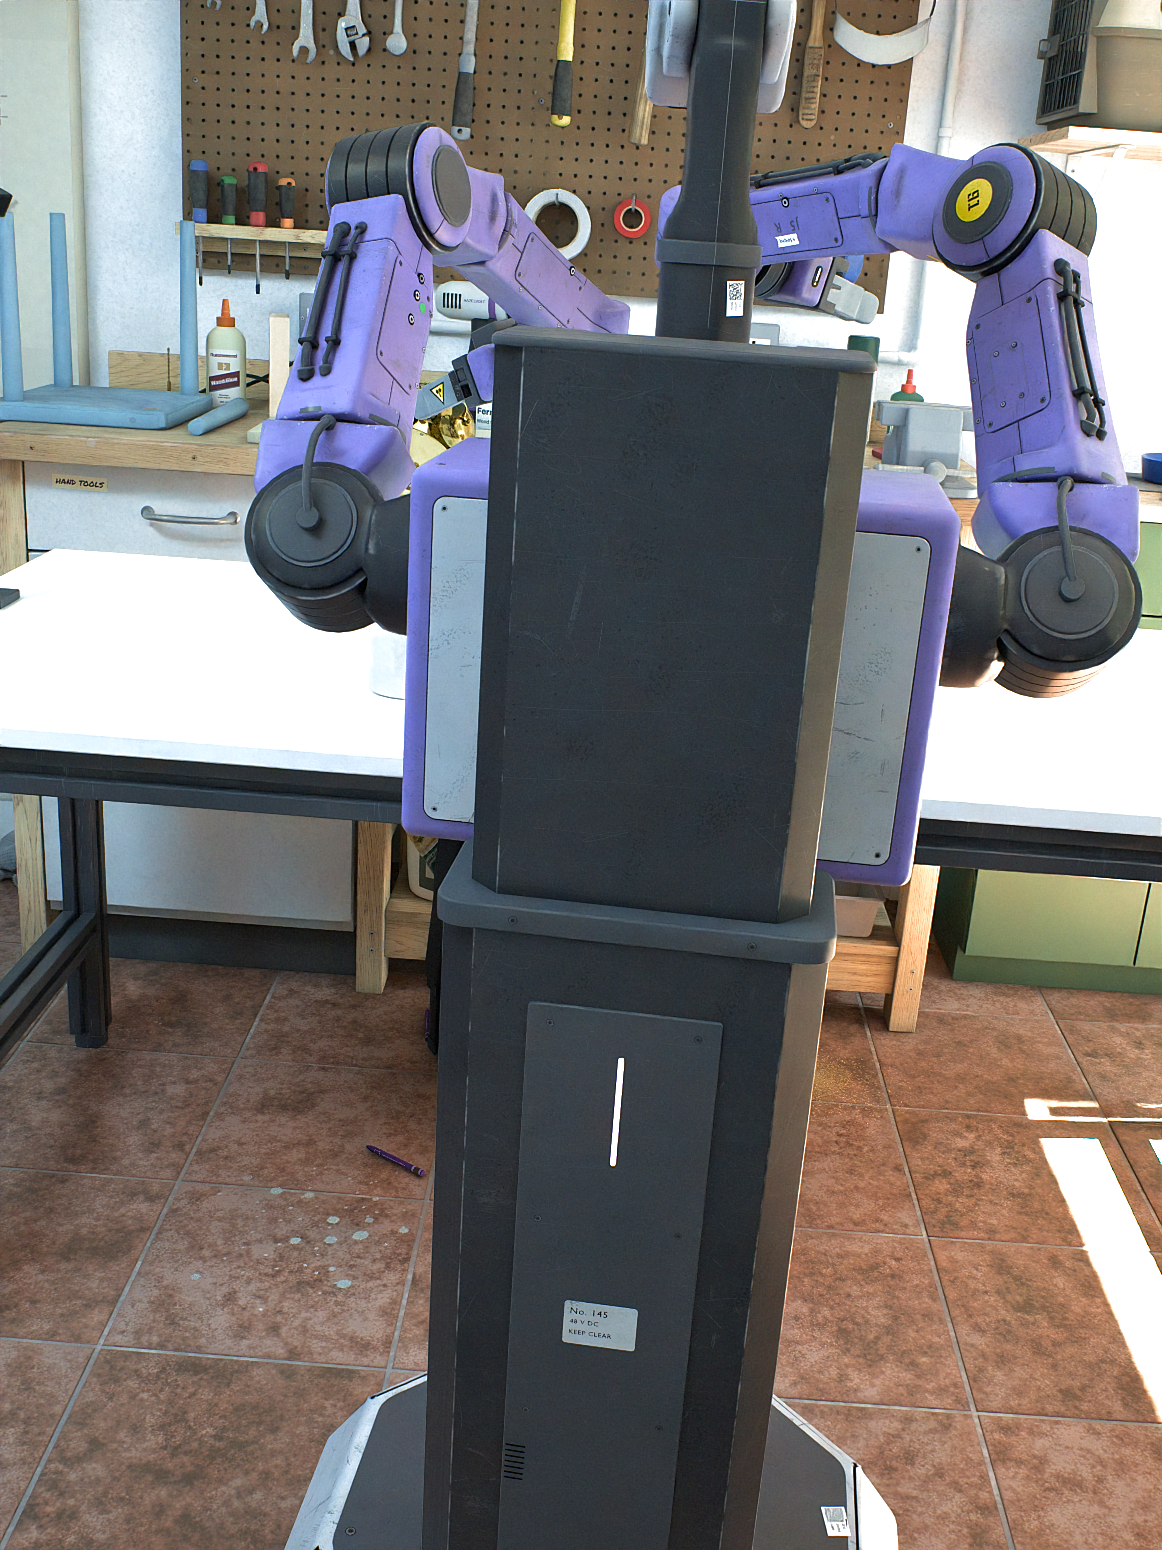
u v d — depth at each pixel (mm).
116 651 1696
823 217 1228
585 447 827
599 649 862
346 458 1063
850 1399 1746
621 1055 921
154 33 2636
